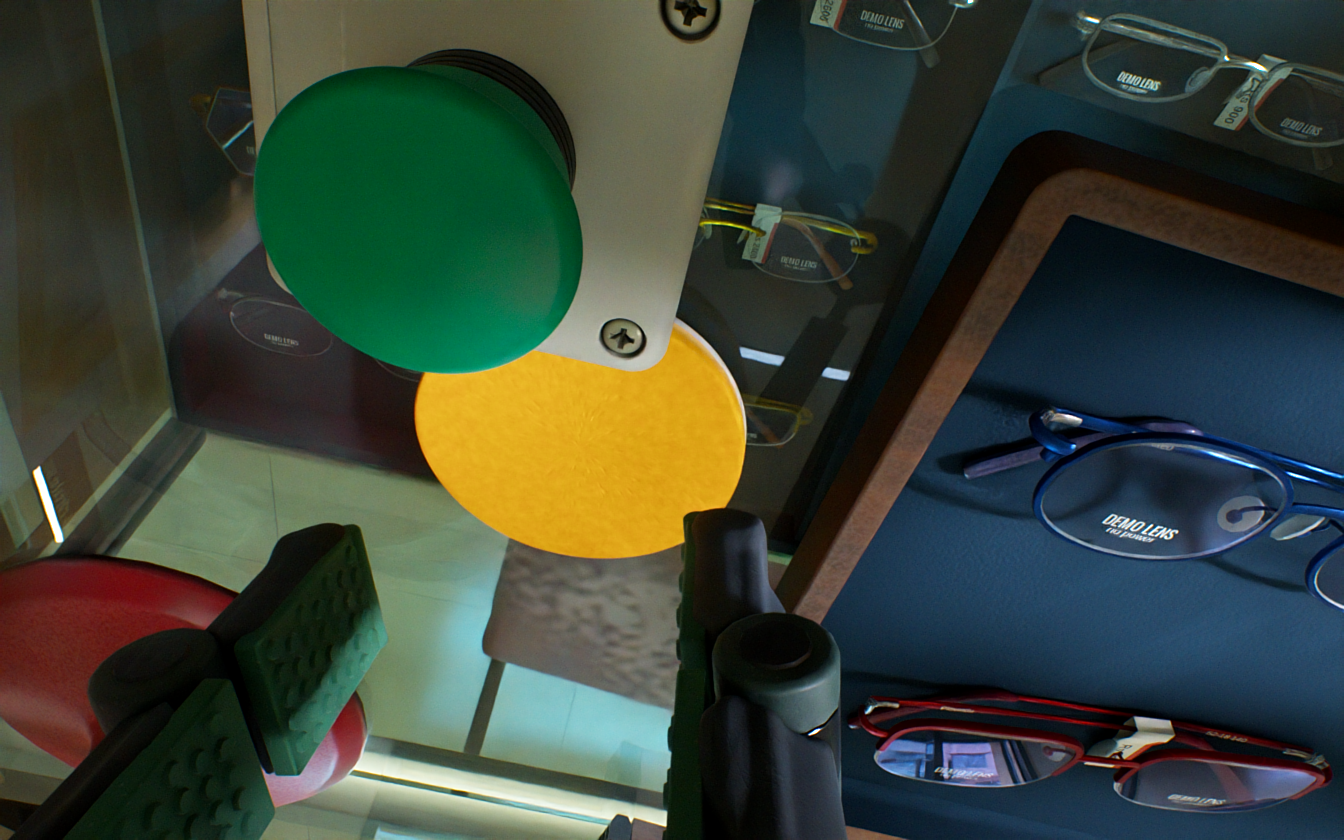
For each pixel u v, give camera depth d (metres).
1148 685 0.243
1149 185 0.143
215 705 0.112
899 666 0.248
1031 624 0.232
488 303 0.104
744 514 0.142
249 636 0.123
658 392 0.189
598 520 0.215
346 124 0.092
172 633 0.123
